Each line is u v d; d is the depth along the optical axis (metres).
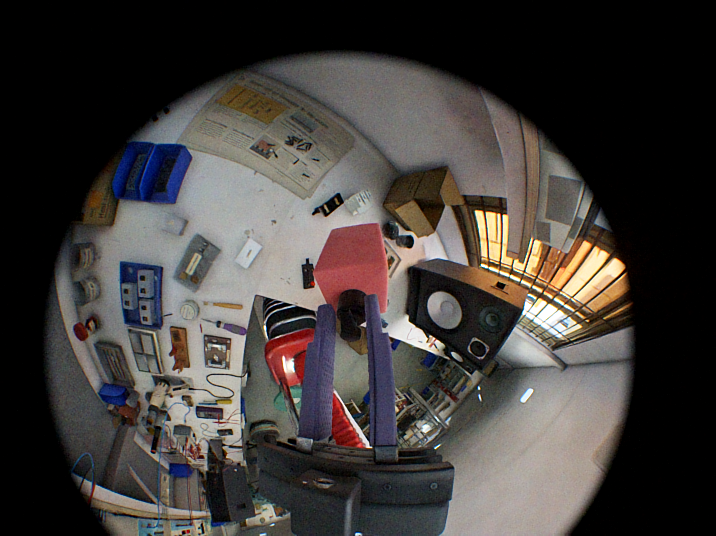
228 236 0.305
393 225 0.526
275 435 2.141
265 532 2.197
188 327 0.378
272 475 0.071
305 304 0.592
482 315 0.456
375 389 0.084
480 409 2.429
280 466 0.072
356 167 0.308
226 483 0.793
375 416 0.078
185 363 0.414
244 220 0.301
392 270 0.690
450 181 0.247
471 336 0.555
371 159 0.294
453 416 5.385
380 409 0.078
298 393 1.443
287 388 0.694
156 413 0.281
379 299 0.156
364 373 2.797
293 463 0.071
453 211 0.415
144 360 0.278
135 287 0.177
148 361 0.292
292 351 0.685
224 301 0.416
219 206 0.232
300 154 0.218
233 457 1.020
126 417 0.224
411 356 3.544
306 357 0.112
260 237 0.361
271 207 0.314
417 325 0.892
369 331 0.102
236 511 0.629
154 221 0.128
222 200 0.224
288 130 0.138
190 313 0.339
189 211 0.186
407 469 0.053
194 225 0.222
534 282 0.337
